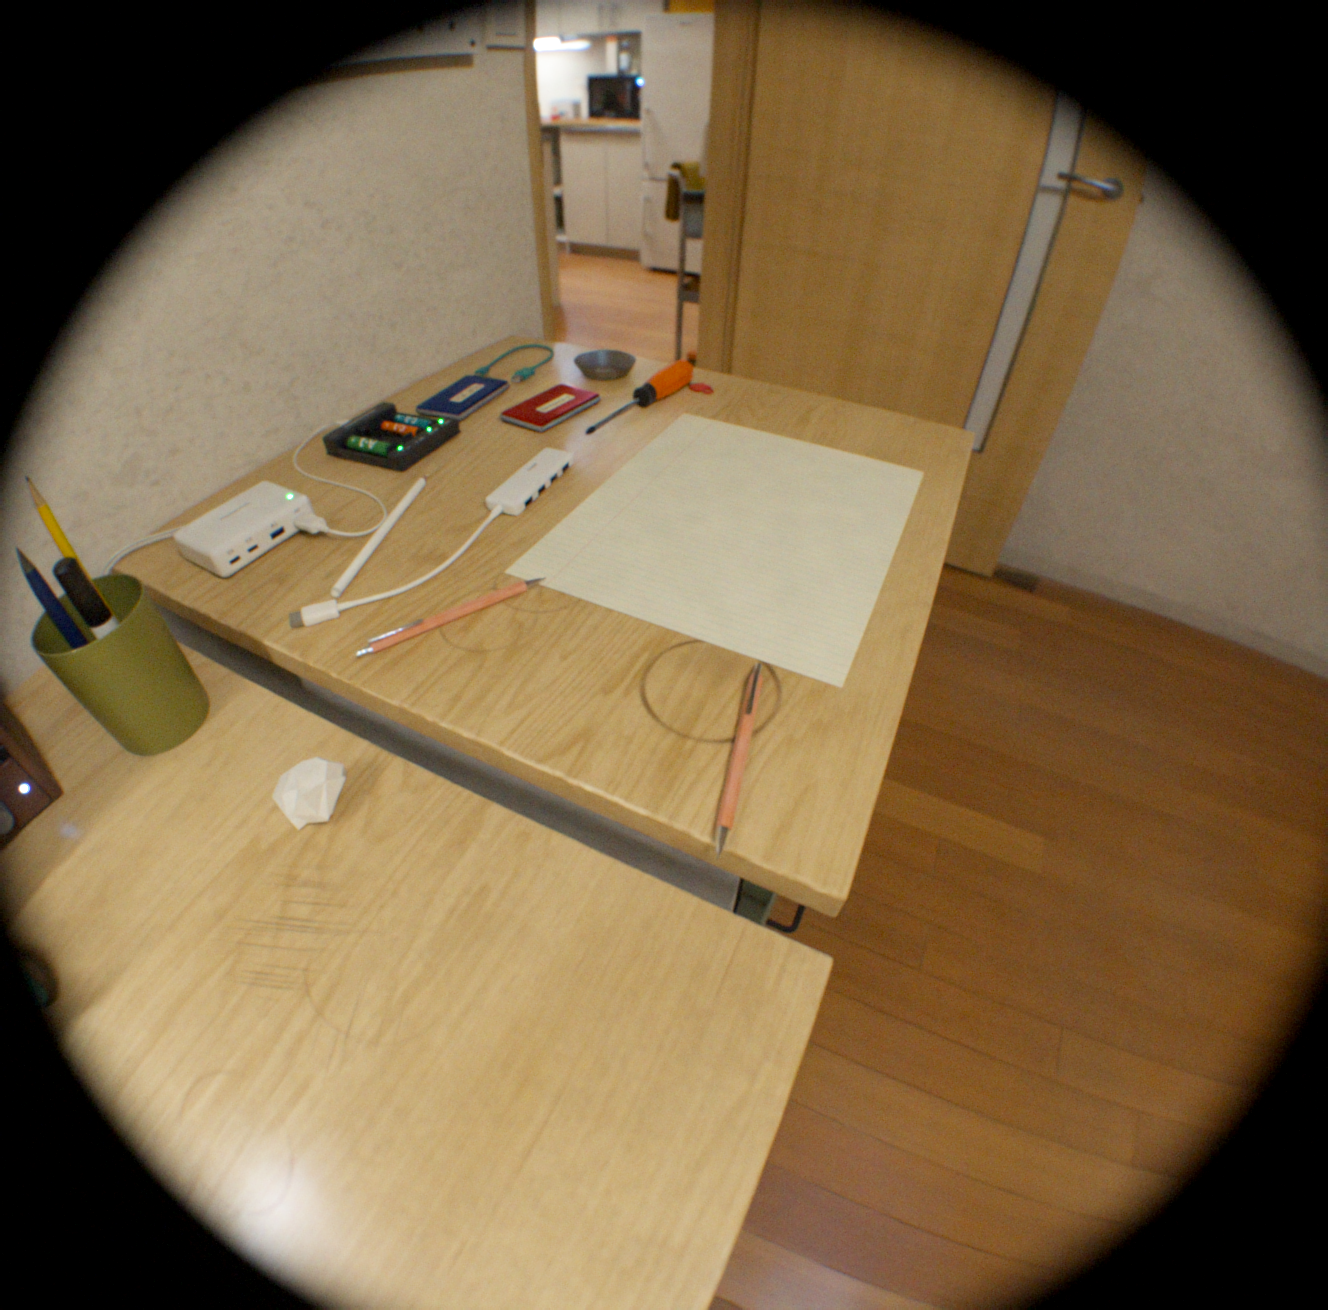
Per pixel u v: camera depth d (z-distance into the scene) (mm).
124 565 463
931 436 655
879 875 1102
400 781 358
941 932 1032
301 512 484
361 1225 213
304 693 468
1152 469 1432
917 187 1184
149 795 341
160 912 294
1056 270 1173
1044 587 1713
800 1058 267
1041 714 1381
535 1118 246
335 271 568
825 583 466
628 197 3868
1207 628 1613
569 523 510
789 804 333
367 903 307
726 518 523
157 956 278
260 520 458
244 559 453
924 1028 924
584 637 418
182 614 450
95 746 363
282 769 360
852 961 996
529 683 387
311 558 470
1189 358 1235
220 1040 255
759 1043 270
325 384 611
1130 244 1147
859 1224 744
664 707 378
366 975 282
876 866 1114
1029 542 1708
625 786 338
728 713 376
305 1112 240
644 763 349
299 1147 230
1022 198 1112
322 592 442
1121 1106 833
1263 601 1489
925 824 1177
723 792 332
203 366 488
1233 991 944
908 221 1237
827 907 310
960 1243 725
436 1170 230
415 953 291
